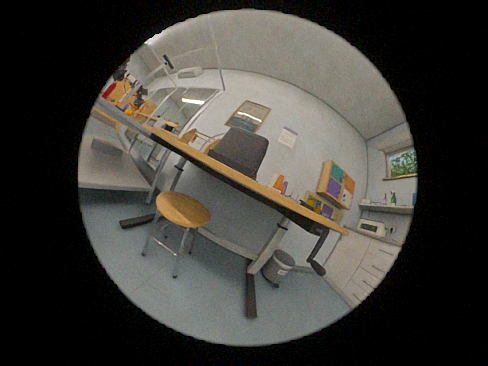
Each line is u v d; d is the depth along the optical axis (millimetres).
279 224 623
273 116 1042
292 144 980
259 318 166
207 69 1345
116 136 1019
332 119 1081
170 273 261
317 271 131
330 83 743
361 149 1012
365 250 351
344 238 707
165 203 312
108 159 307
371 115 594
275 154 961
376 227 380
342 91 713
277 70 1036
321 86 900
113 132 979
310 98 1145
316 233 240
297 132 1009
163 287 161
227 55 945
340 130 1050
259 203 887
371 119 643
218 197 895
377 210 548
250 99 1094
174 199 397
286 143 980
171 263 327
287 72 994
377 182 684
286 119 1038
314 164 948
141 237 319
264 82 1186
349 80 471
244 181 247
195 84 1214
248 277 482
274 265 573
